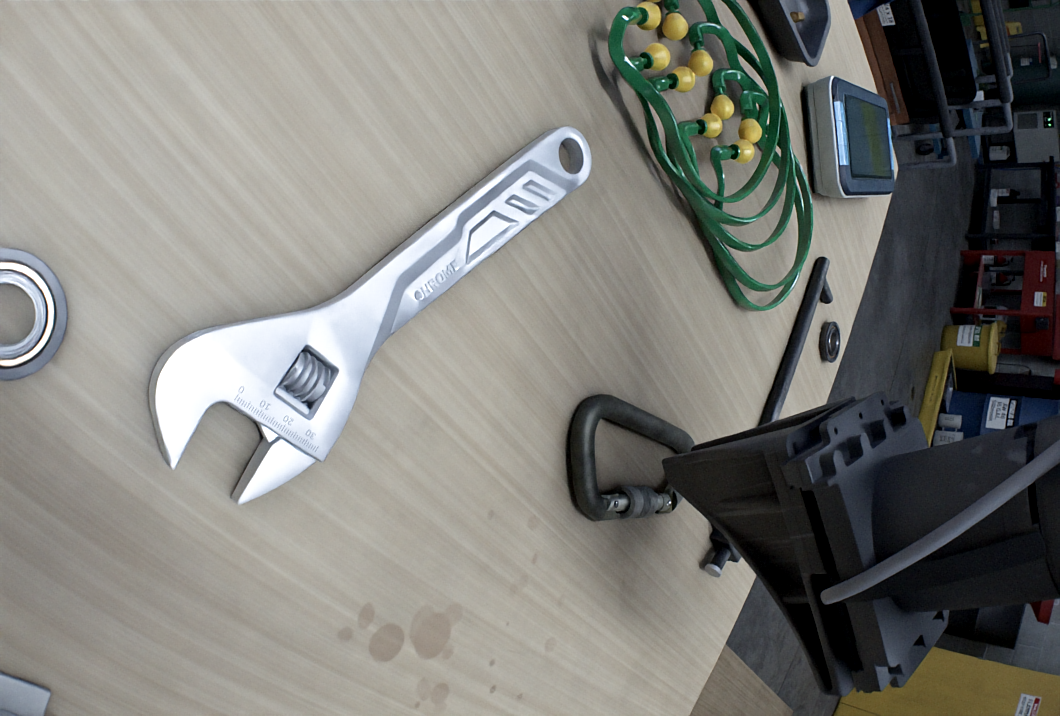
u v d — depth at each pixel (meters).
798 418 0.245
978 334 4.374
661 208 0.327
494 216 0.241
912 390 3.962
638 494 0.303
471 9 0.235
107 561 0.155
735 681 1.489
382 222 0.216
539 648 0.282
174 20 0.159
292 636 0.197
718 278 0.370
